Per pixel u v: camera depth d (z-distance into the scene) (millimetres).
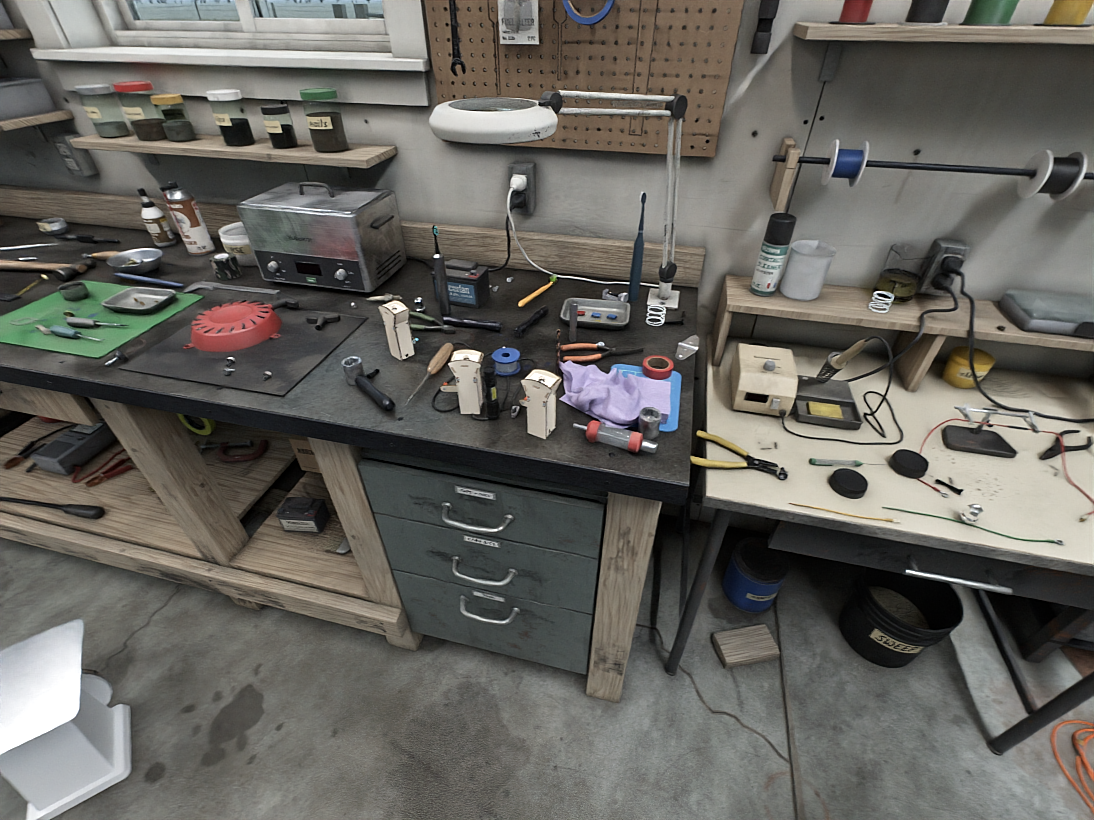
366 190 1225
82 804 1186
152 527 1500
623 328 1104
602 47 1020
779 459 990
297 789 1209
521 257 1321
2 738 1024
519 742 1286
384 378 956
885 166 980
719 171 1128
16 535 1558
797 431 1055
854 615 1434
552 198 1252
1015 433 1052
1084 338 1020
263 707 1349
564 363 967
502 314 1152
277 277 1238
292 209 1129
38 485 1628
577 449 806
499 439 824
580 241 1260
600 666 1253
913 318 1083
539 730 1308
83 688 1234
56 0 1262
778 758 1260
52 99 1414
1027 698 1196
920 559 942
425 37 1093
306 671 1421
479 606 1216
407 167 1291
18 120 1312
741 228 1189
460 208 1324
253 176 1410
